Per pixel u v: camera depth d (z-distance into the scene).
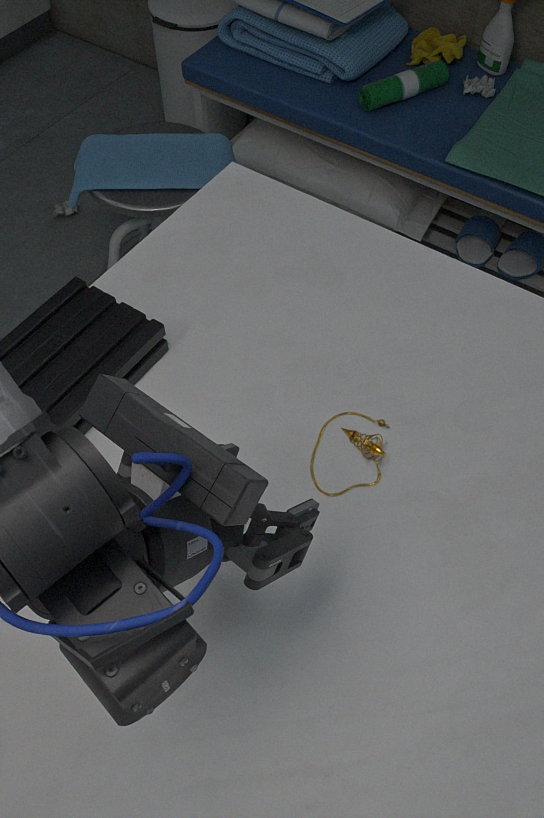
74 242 2.126
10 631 0.595
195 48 2.088
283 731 0.551
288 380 0.740
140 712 0.384
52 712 0.560
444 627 0.596
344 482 0.673
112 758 0.541
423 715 0.557
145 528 0.433
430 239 1.924
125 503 0.344
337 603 0.608
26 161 2.340
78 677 0.574
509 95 1.738
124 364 0.702
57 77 2.611
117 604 0.362
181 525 0.412
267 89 1.776
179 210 0.887
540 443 0.696
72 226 2.165
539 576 0.620
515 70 1.781
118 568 0.371
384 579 0.619
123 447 0.436
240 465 0.418
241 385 0.736
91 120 2.464
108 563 0.372
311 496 0.665
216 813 0.521
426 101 1.747
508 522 0.649
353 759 0.540
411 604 0.607
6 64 2.660
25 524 0.316
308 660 0.581
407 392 0.731
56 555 0.325
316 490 0.668
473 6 1.841
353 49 1.762
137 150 1.606
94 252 2.102
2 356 0.710
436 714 0.558
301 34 1.773
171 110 2.291
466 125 1.692
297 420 0.712
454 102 1.744
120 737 0.549
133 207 1.513
